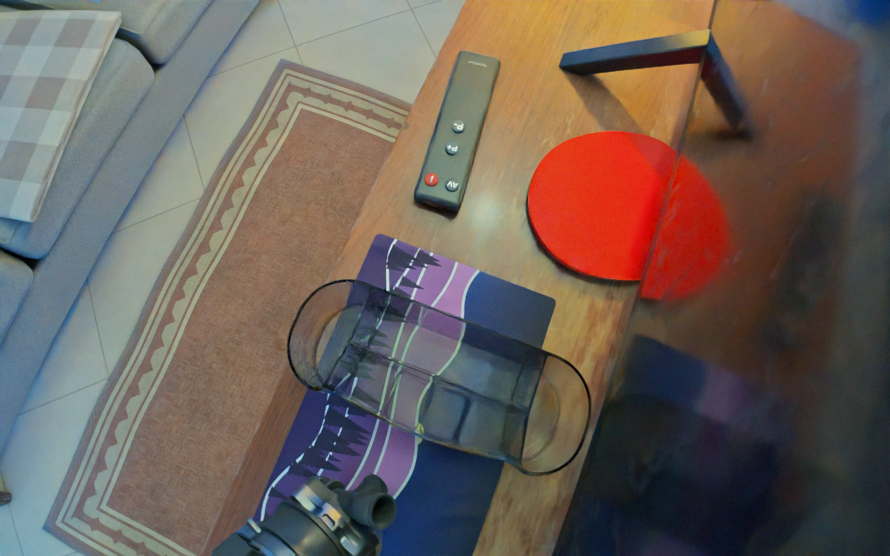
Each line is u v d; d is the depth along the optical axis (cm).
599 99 49.2
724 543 15.1
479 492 38.9
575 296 43.7
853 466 11.3
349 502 31.5
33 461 116.3
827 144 17.7
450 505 38.6
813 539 11.6
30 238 91.8
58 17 97.9
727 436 17.6
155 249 132.4
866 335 12.6
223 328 126.6
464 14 51.4
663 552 18.4
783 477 13.8
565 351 42.4
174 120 125.2
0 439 102.0
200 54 124.2
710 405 19.6
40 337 106.3
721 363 20.1
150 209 135.4
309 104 144.3
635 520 21.7
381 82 148.1
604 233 44.0
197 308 127.5
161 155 139.8
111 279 129.8
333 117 143.4
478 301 43.0
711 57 37.2
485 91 47.0
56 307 108.4
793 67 22.6
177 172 138.5
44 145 89.4
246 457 39.3
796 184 19.1
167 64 114.6
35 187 86.9
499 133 47.7
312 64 149.2
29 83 93.4
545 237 44.0
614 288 44.0
